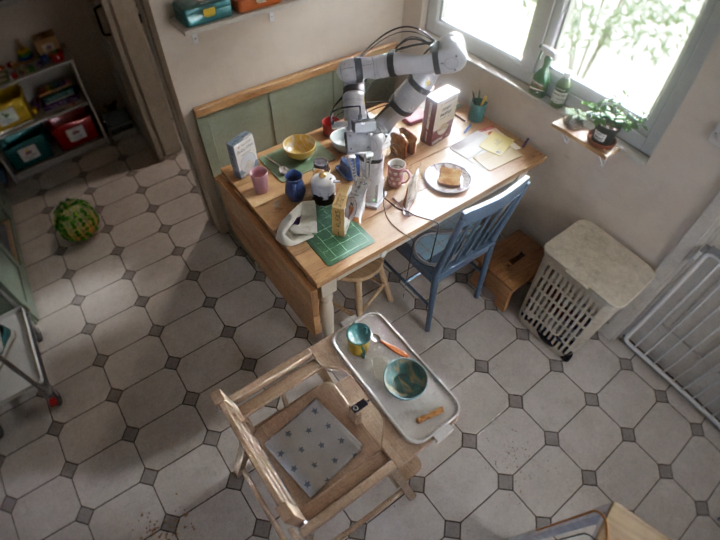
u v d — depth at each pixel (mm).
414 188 1756
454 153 2006
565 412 2011
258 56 2040
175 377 2104
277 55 2097
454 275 2509
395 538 1687
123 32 2418
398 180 1820
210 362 2157
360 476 1149
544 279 1987
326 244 1649
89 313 2322
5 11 2499
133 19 2403
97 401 2015
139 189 2944
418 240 2051
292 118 2387
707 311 1795
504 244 2341
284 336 2252
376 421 1641
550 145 2009
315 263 1595
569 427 1966
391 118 1496
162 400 2030
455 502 1772
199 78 1938
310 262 1597
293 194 1708
